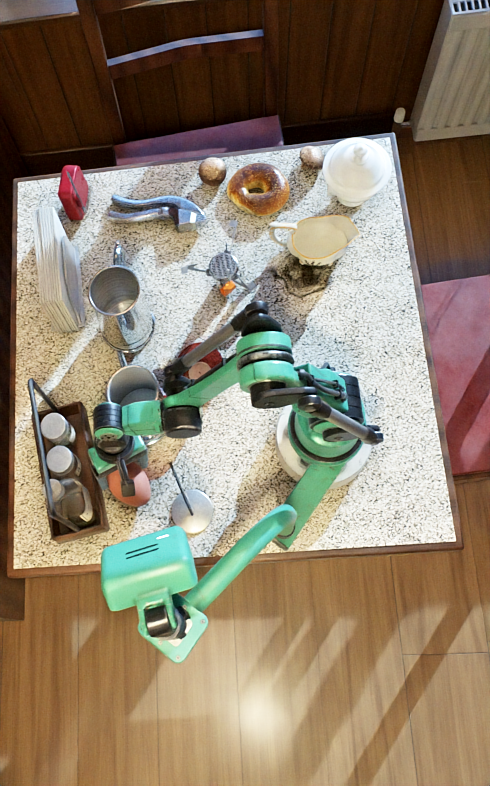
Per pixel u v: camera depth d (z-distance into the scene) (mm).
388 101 2053
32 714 1846
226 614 1855
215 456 1222
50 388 1296
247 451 1217
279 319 1277
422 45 1864
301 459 1146
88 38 1509
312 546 1160
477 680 1738
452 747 1705
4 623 1921
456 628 1777
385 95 2030
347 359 1241
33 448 1267
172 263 1335
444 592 1803
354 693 1765
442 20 1694
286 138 2164
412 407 1203
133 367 1153
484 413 1460
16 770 1813
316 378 904
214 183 1354
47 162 2239
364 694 1761
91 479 1232
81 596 1915
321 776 1723
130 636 1870
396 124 2000
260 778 1738
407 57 1901
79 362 1303
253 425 1229
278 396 820
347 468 1142
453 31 1662
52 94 1991
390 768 1709
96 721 1822
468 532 1836
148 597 744
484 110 1913
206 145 1722
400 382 1217
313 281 1289
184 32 1804
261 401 834
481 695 1728
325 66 1926
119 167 1410
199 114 2081
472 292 1535
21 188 1424
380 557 1846
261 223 1335
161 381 1272
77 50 1848
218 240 1337
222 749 1767
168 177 1388
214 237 1339
